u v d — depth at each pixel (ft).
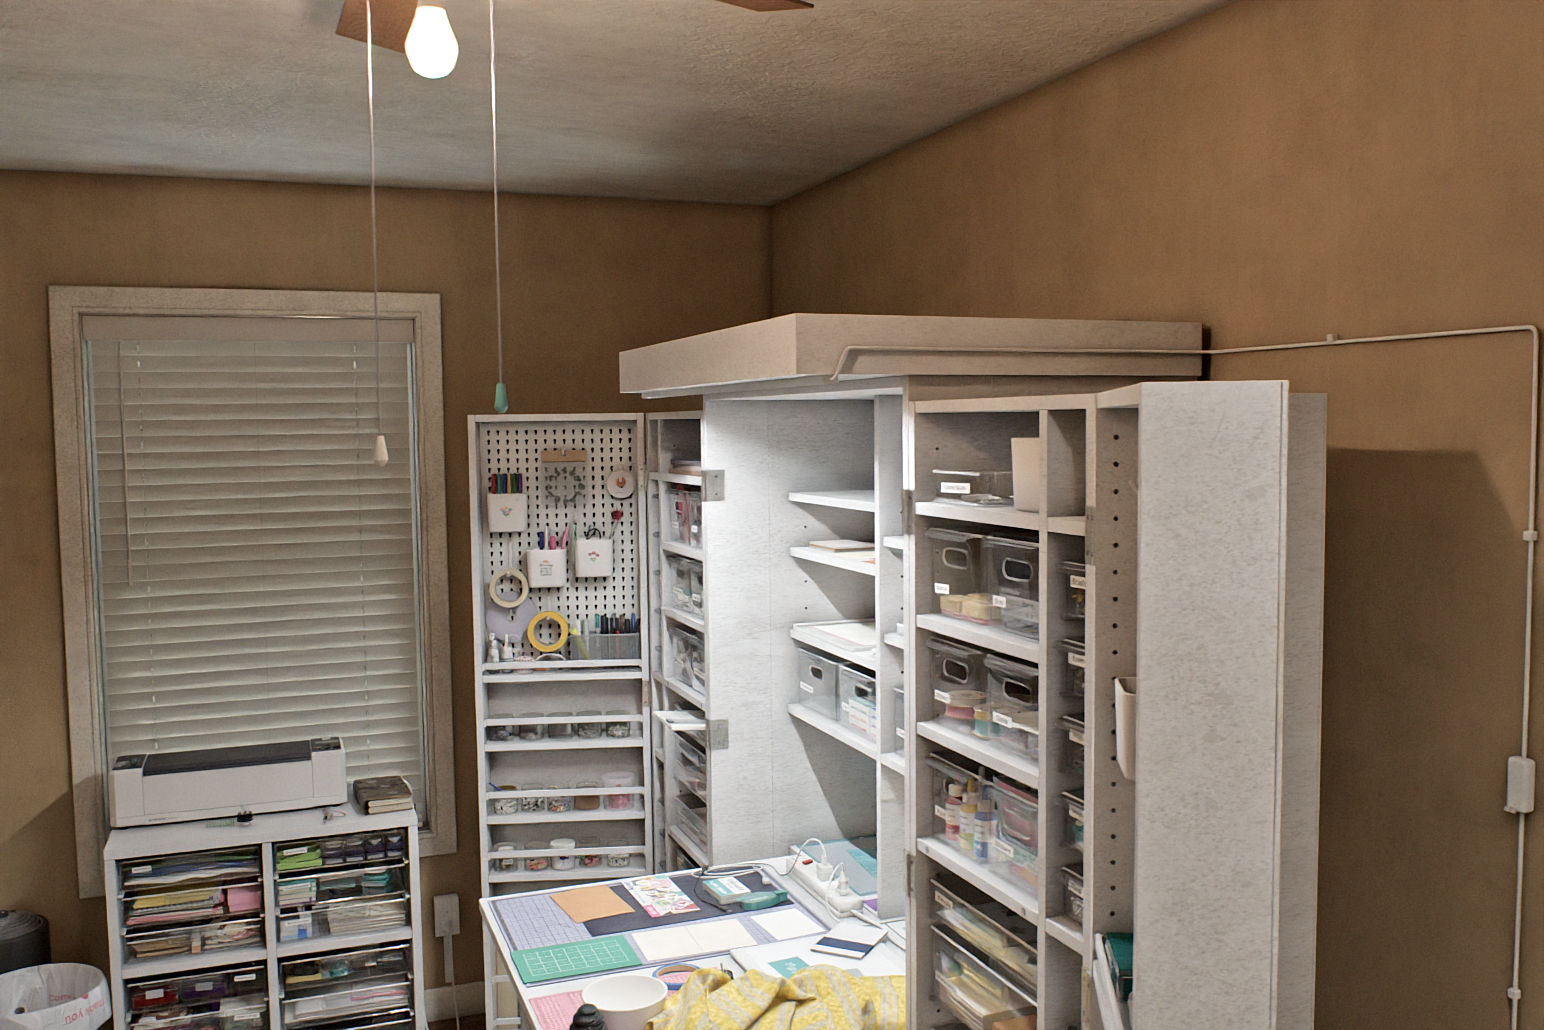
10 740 11.154
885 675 8.462
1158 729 3.656
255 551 11.931
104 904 11.502
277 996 10.764
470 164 11.048
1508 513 5.481
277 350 11.901
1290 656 5.518
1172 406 3.588
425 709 12.467
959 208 9.751
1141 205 7.724
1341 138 6.261
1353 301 6.233
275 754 11.170
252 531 11.897
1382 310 6.071
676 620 10.997
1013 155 9.022
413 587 12.462
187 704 11.772
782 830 10.061
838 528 10.079
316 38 7.392
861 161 11.142
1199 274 7.265
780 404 9.842
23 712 11.178
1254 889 3.646
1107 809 5.115
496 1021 11.436
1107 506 5.033
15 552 11.084
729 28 7.331
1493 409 5.531
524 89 8.604
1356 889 6.344
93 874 11.417
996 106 9.205
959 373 6.626
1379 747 6.182
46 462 11.130
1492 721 5.589
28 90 8.381
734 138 10.182
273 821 10.949
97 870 11.432
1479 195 5.552
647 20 7.164
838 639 9.296
